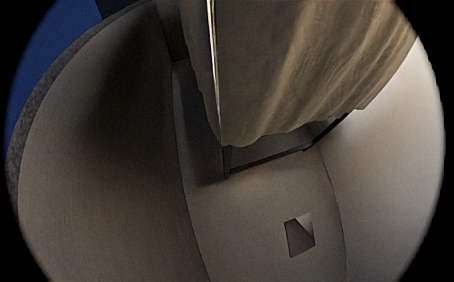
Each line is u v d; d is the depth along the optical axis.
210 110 0.355
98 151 0.286
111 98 0.381
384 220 0.402
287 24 0.109
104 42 0.285
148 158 0.647
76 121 0.202
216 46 0.153
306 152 1.310
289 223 1.010
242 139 0.394
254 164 1.047
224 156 0.604
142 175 0.537
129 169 0.444
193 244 0.869
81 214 0.157
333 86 0.268
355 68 0.220
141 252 0.311
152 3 0.841
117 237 0.244
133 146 0.517
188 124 1.458
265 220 1.055
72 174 0.168
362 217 0.669
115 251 0.206
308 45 0.155
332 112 0.446
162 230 0.532
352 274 0.521
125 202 0.355
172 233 0.622
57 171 0.122
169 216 0.678
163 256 0.425
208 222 1.058
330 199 1.082
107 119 0.352
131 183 0.431
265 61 0.166
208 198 1.148
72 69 0.161
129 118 0.517
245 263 0.887
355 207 0.782
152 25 0.919
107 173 0.308
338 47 0.150
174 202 0.839
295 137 1.384
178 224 0.760
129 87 0.535
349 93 0.323
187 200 1.138
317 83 0.247
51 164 0.108
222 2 0.091
